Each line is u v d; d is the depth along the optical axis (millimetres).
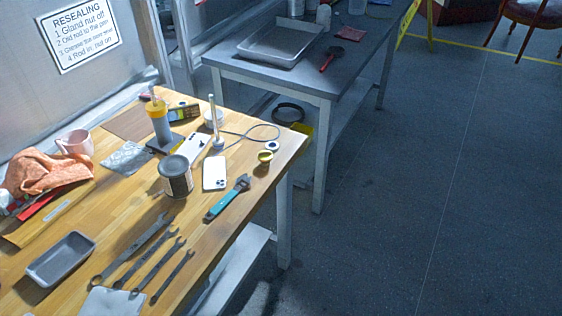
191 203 1089
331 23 2041
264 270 1873
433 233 2032
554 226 2061
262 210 2161
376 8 2197
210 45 1961
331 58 1718
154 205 1084
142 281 898
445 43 3744
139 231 1016
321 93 1549
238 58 1749
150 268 931
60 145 1222
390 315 1699
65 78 1295
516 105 2928
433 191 2261
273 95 2766
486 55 3547
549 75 3263
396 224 2079
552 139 2617
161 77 1692
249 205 1081
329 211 2152
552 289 1787
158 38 1563
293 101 2607
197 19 1803
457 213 2134
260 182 1149
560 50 3446
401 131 2697
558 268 1870
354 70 1657
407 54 3576
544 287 1795
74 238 998
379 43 1871
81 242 989
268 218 2117
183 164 1035
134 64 1547
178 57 1828
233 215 1054
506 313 1702
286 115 2484
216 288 1569
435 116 2829
